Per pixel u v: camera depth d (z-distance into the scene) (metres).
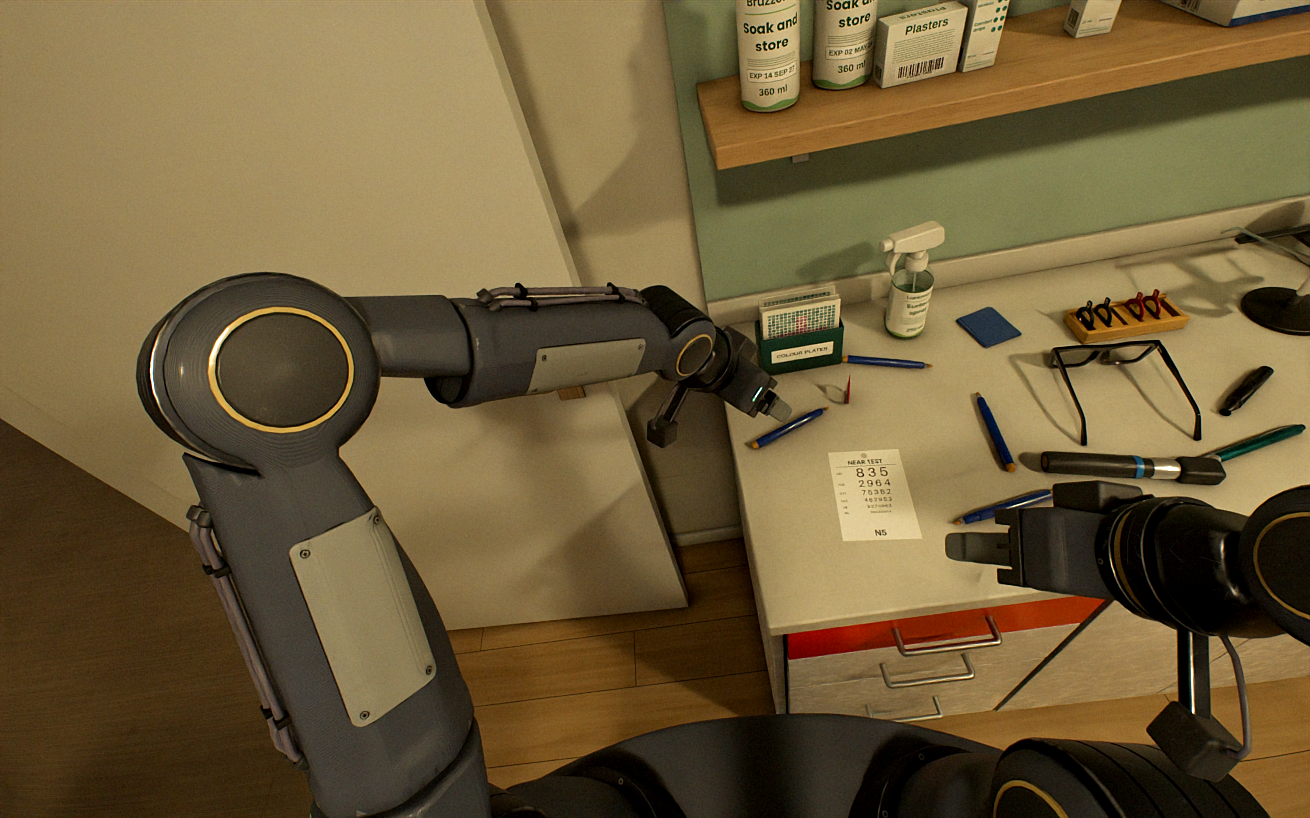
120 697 1.703
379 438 0.988
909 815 0.415
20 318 0.768
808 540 0.773
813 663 0.893
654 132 0.820
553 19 0.708
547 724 1.457
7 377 0.848
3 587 2.058
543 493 1.134
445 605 1.524
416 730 0.308
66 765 1.593
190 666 1.730
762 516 0.808
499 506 1.164
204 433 0.248
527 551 1.313
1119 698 1.211
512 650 1.597
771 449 0.880
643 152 0.840
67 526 2.206
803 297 0.907
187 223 0.674
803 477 0.838
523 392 0.392
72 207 0.654
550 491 1.130
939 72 0.656
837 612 0.705
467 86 0.574
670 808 0.487
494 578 1.412
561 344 0.396
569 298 0.416
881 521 0.772
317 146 0.613
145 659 1.772
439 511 1.171
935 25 0.619
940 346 0.958
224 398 0.249
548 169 0.849
